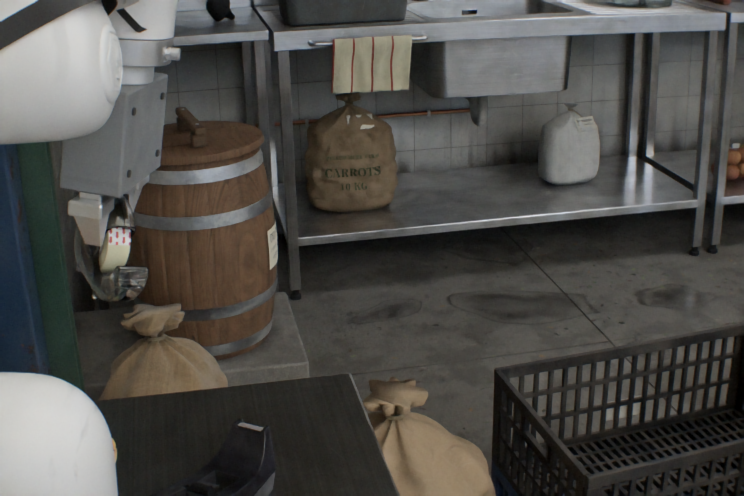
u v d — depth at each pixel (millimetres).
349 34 3019
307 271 3544
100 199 725
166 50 734
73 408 439
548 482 1908
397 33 3048
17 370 1191
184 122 2346
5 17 464
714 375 2732
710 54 3317
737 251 3607
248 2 3557
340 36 3016
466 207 3481
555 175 3647
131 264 2360
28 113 477
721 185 3501
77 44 471
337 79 2997
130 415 961
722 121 3417
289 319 2610
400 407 1625
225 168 2253
